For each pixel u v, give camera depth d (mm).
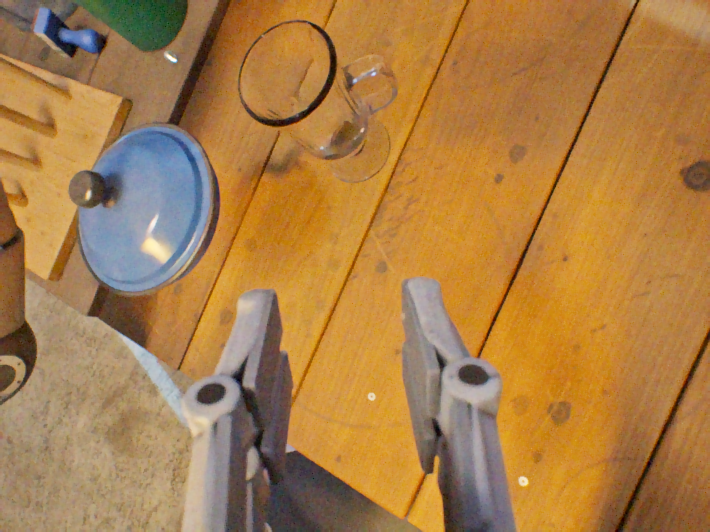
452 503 115
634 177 366
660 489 334
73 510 1509
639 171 366
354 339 434
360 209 450
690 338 339
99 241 303
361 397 425
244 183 504
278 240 479
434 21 447
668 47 369
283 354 184
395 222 435
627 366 351
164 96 607
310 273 460
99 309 622
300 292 462
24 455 1624
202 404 125
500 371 384
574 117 389
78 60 680
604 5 391
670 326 345
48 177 642
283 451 166
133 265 300
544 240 385
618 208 368
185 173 298
